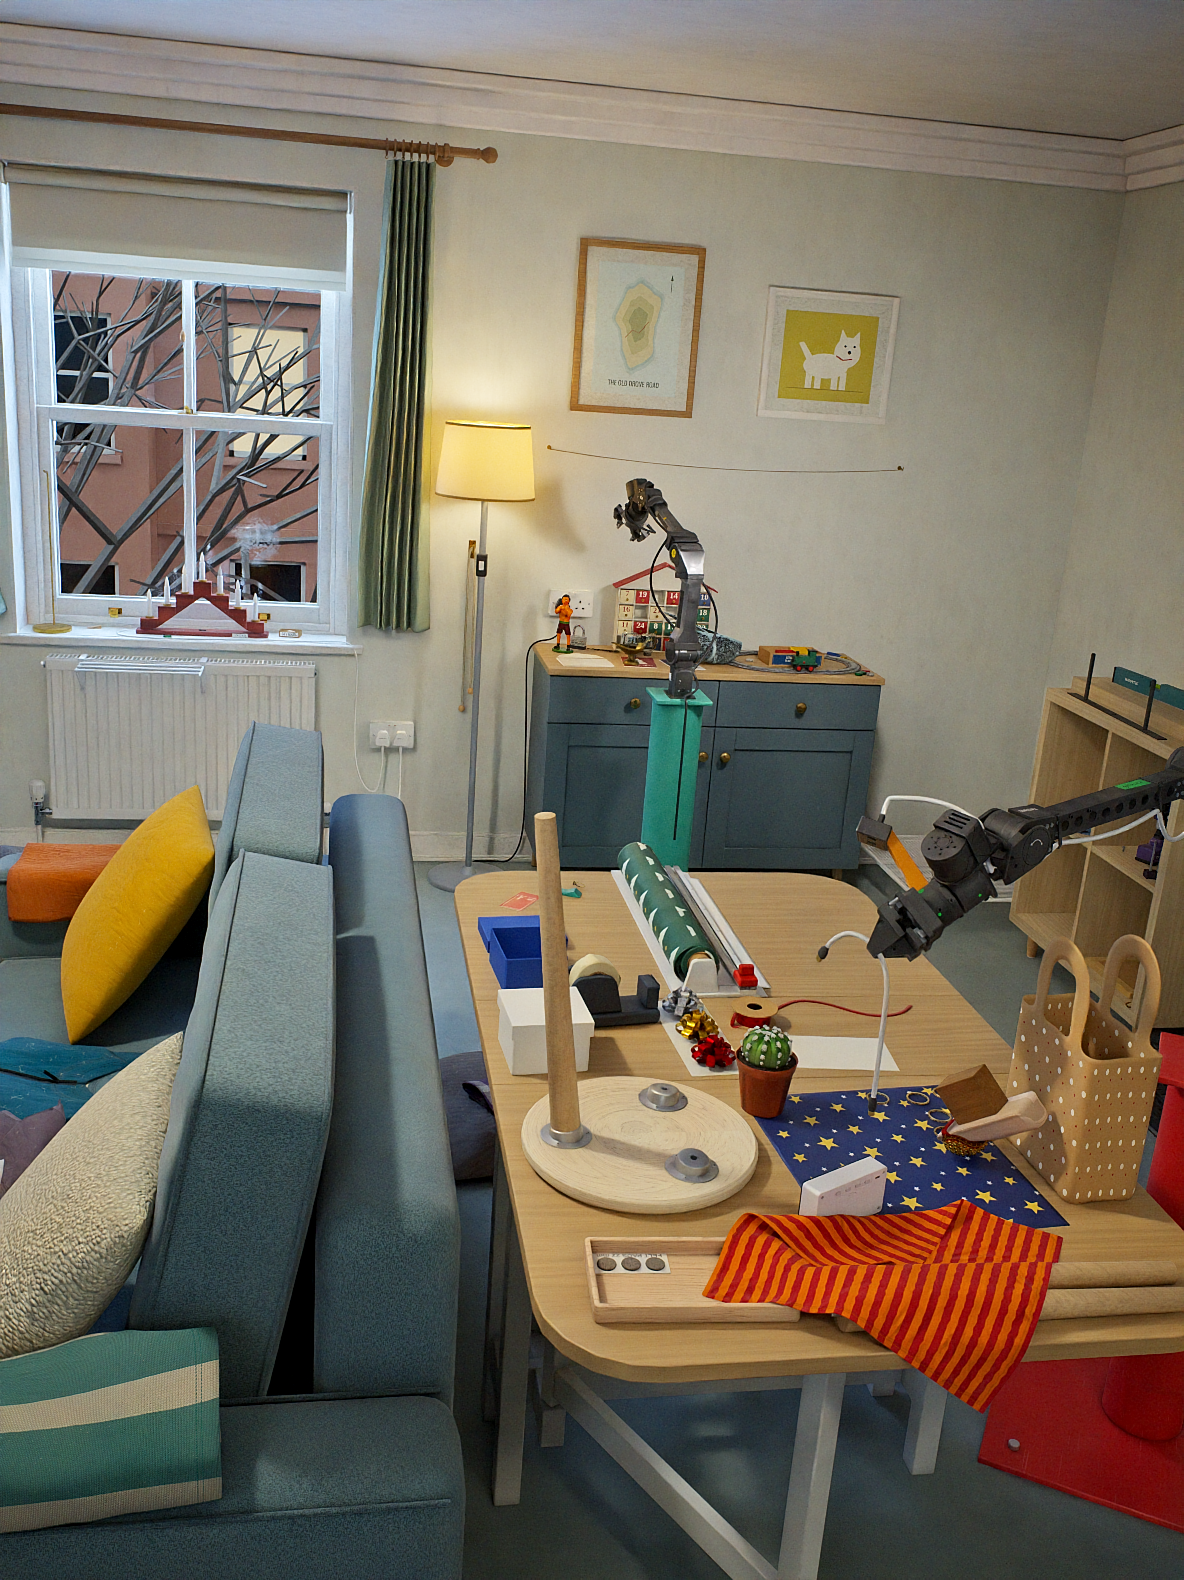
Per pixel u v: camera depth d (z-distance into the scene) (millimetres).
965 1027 2183
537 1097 1888
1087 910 4013
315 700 4655
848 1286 1479
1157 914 3623
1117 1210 1721
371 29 3639
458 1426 2310
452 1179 1630
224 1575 1387
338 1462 1431
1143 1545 2167
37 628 4465
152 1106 1706
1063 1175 1726
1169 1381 2334
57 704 4435
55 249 4222
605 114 4216
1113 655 4624
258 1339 1523
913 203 4494
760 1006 2170
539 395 4482
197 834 2614
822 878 2793
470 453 4178
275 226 4298
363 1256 1502
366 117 4152
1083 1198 1723
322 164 4181
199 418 4497
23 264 4211
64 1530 1343
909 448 4730
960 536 4852
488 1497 2170
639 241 4392
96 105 4039
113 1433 1352
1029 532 4889
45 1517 1303
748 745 4516
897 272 4550
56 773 4499
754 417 4614
